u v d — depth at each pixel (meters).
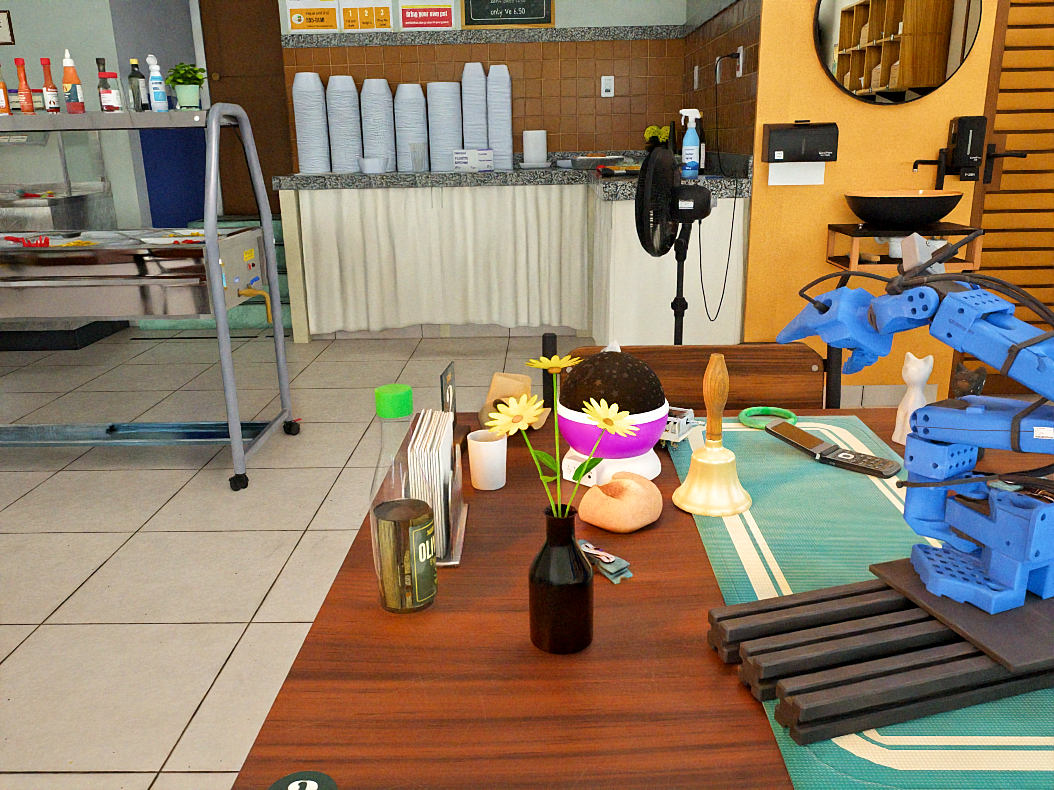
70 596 2.256
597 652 0.654
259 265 3.237
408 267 4.909
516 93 5.170
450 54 5.115
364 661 0.649
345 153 5.093
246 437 3.128
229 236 2.894
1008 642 0.588
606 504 0.842
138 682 1.888
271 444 3.363
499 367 4.424
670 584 0.750
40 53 5.160
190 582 2.315
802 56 3.297
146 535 2.600
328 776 0.531
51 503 2.849
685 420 1.059
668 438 1.061
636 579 0.760
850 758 0.534
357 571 0.785
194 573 2.363
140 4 5.466
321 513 2.728
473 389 4.045
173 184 5.916
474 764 0.539
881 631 0.615
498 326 5.103
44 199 4.668
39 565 2.427
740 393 1.291
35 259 2.686
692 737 0.559
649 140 5.101
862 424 1.142
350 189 4.817
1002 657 0.572
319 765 0.541
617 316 3.664
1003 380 3.740
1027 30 3.340
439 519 0.782
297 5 5.058
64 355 4.877
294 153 5.296
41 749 1.684
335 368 4.472
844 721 0.550
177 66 2.748
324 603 0.731
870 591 0.675
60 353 4.926
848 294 0.720
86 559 2.457
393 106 5.206
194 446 3.359
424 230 4.880
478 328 5.109
